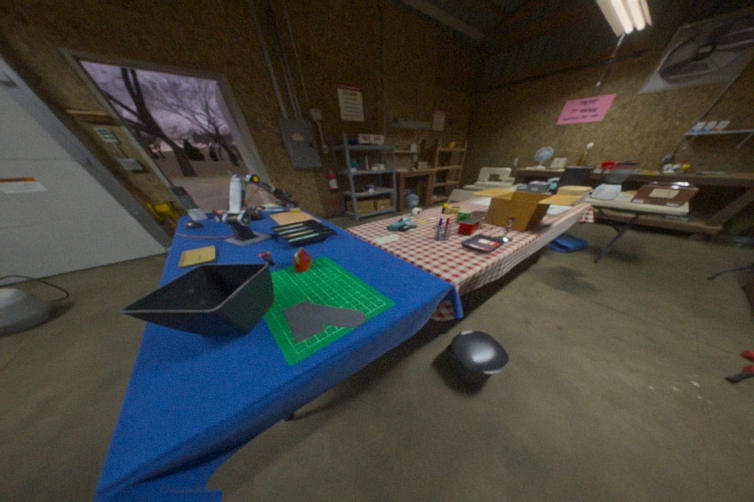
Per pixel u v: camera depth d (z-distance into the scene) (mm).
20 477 691
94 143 1688
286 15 1941
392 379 974
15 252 1696
